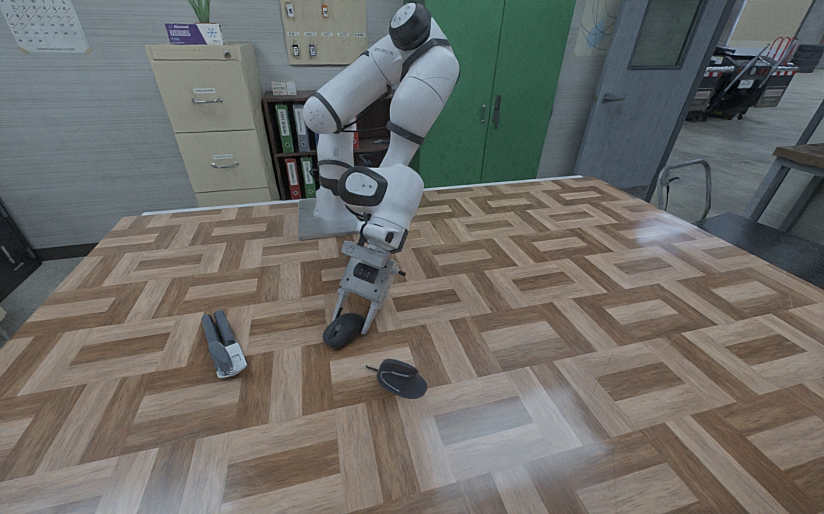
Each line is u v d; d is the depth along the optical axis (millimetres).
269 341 722
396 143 838
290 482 498
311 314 793
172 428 563
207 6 1739
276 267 947
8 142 2047
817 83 13052
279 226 1144
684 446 551
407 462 524
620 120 2667
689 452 543
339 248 1035
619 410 602
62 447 534
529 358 695
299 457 528
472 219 1209
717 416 596
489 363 683
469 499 484
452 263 977
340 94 929
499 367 676
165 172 2346
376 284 725
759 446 553
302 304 821
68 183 2234
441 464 522
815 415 600
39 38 1849
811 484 507
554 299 851
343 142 1066
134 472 506
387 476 507
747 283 920
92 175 2245
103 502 474
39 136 2069
